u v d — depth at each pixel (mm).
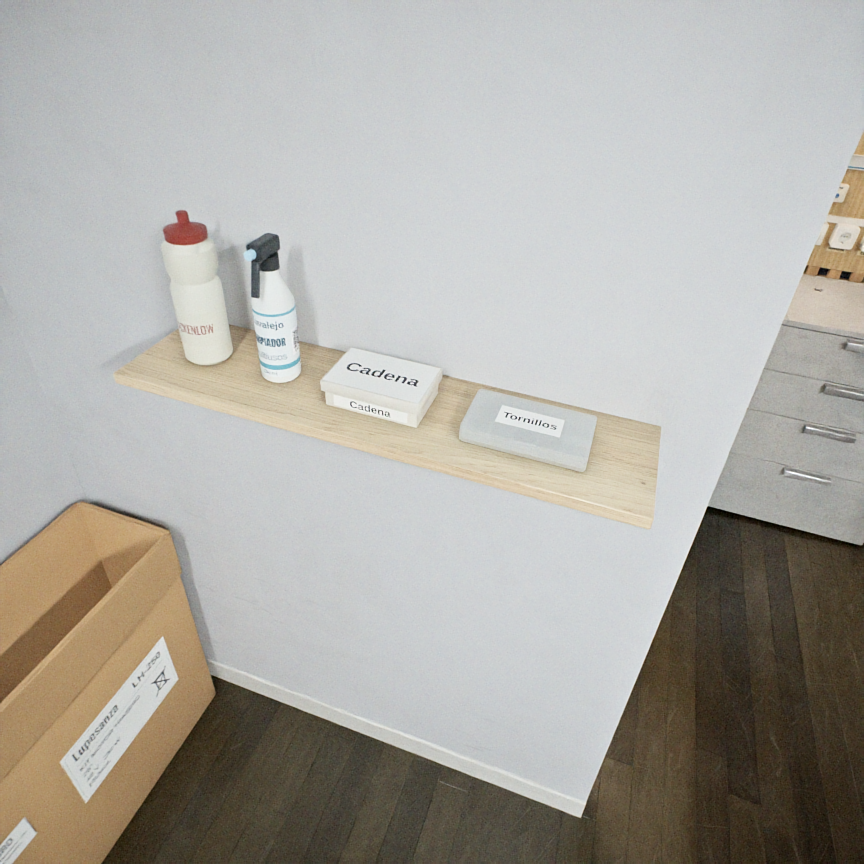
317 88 786
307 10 740
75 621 1501
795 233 699
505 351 904
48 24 861
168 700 1533
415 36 717
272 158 858
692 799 1607
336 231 887
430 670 1426
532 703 1366
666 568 1029
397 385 854
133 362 937
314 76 779
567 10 656
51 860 1269
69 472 1439
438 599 1272
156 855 1446
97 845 1399
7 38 894
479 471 786
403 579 1274
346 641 1475
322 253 915
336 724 1708
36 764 1164
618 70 670
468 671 1378
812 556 2306
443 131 764
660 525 984
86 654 1209
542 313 853
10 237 1107
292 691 1701
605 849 1505
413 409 827
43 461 1364
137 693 1405
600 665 1219
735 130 665
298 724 1702
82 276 1102
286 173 863
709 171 694
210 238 874
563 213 770
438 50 717
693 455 896
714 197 706
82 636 1187
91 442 1372
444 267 863
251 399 880
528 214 785
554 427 827
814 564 2275
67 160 975
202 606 1612
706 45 634
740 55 630
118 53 850
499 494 1060
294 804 1544
